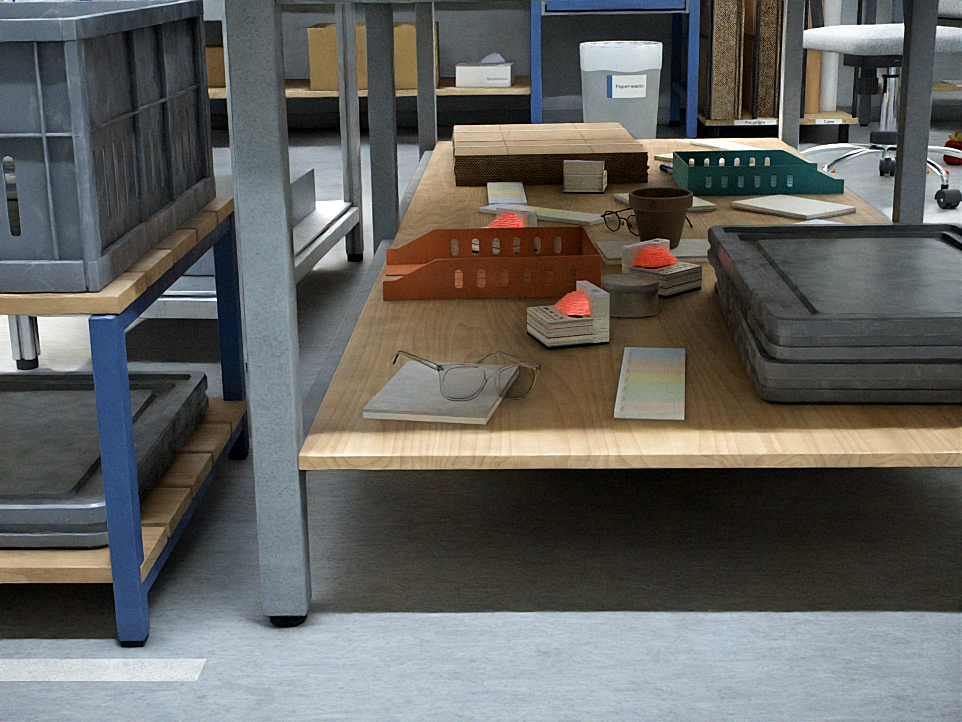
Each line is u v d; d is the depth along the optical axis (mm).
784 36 4009
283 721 1438
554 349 1976
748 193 3176
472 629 1627
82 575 1580
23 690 1507
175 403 1964
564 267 2264
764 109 5560
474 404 1704
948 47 4133
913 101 2741
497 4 6135
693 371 1863
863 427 1636
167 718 1447
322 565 1803
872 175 4779
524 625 1634
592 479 2081
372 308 2219
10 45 1447
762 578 1746
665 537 1872
